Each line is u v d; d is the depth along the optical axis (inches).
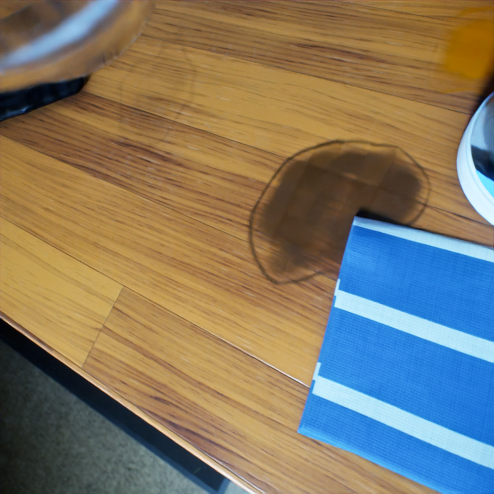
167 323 8.53
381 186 7.93
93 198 9.97
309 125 8.75
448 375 6.70
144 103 10.27
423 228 7.51
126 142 10.12
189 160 9.43
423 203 7.63
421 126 8.02
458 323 6.85
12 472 60.06
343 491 6.79
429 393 6.71
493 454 6.20
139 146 9.97
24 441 60.80
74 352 9.01
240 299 8.20
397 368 6.95
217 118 9.50
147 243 9.18
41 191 10.53
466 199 7.42
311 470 7.02
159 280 8.85
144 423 55.82
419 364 6.86
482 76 7.89
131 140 10.09
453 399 6.58
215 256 8.61
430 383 6.74
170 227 9.12
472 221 7.29
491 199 6.57
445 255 7.20
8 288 10.03
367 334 7.20
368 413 6.87
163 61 10.45
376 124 8.31
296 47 9.37
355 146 8.32
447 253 7.20
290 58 9.34
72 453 58.01
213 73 9.88
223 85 9.70
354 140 8.34
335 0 9.39
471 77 7.95
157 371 8.32
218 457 7.53
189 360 8.18
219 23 10.23
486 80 7.87
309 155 8.57
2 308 9.93
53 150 10.78
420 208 7.62
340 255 7.84
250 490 7.23
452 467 6.30
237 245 8.52
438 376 6.73
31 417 61.50
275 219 8.40
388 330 7.14
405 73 8.41
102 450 56.80
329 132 8.57
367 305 7.32
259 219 8.53
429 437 6.52
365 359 7.11
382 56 8.66
